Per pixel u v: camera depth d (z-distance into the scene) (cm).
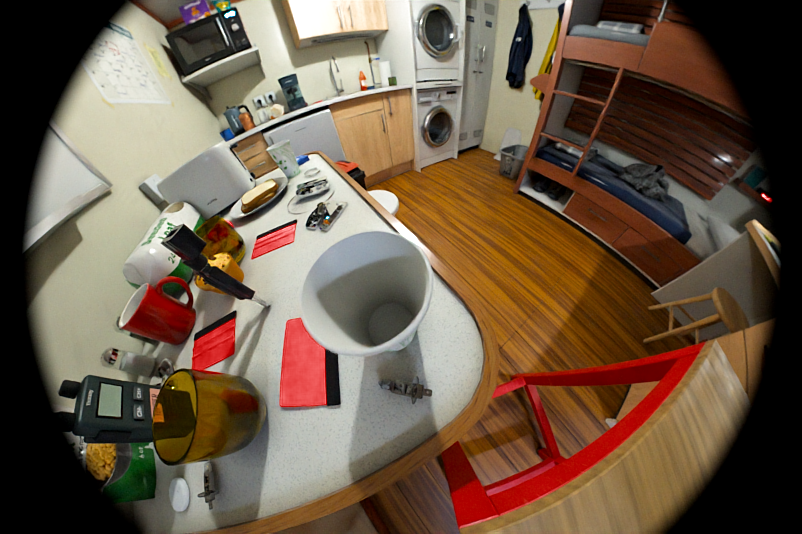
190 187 32.5
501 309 86.8
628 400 39.6
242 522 5.9
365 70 131.9
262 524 5.9
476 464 47.6
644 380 15.2
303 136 108.3
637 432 6.9
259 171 108.3
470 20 93.1
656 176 57.8
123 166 20.1
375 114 128.1
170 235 8.8
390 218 27.8
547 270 96.4
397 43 100.4
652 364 14.4
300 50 93.4
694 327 32.1
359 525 29.8
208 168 33.5
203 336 18.5
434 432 11.7
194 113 61.4
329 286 11.8
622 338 62.0
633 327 63.1
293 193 41.2
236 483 8.3
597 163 94.1
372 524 33.0
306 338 17.7
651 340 52.2
